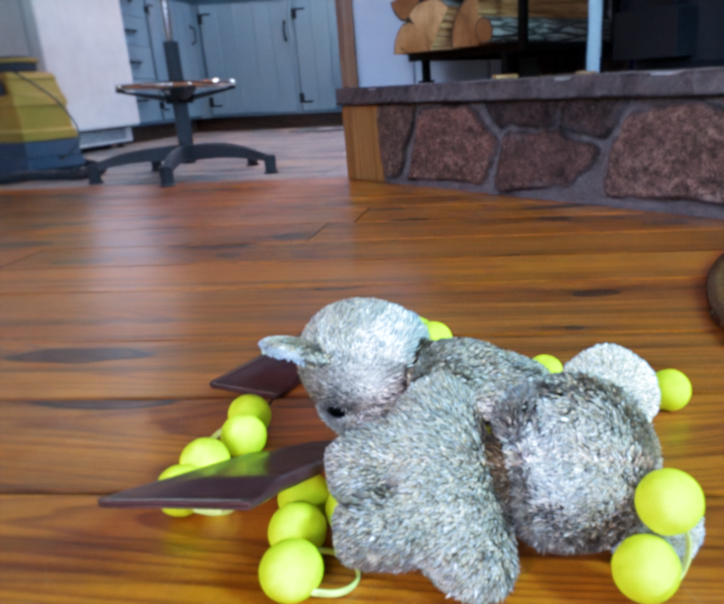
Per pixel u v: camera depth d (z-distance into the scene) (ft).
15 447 1.646
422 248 3.479
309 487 1.257
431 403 1.187
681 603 1.057
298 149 10.090
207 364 2.101
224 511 1.326
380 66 6.313
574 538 1.089
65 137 7.755
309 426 1.677
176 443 1.627
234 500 0.965
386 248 3.518
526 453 1.077
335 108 16.125
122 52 12.024
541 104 4.514
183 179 7.014
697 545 1.129
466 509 1.071
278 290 2.859
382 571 1.100
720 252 3.113
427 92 5.246
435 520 1.065
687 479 1.027
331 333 1.423
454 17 4.849
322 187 5.907
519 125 4.720
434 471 1.089
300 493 1.249
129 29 12.793
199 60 16.087
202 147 7.195
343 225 4.180
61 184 7.111
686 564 1.103
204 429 1.689
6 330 2.518
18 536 1.304
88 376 2.054
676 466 1.427
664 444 1.515
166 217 4.782
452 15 4.824
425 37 4.969
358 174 6.309
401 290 2.772
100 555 1.237
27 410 1.844
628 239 3.451
